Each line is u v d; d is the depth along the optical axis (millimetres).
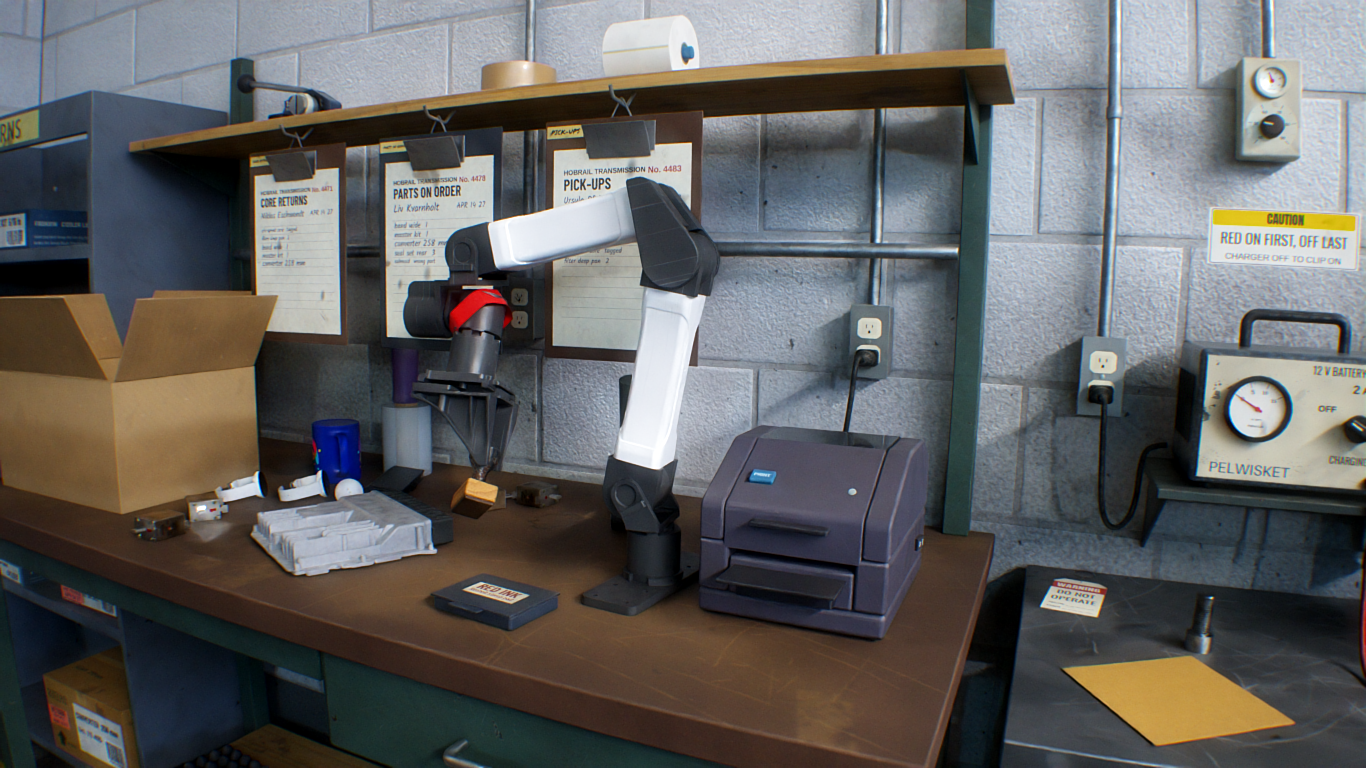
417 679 814
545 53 1453
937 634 857
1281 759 652
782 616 871
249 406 1427
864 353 1199
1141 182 1094
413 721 844
